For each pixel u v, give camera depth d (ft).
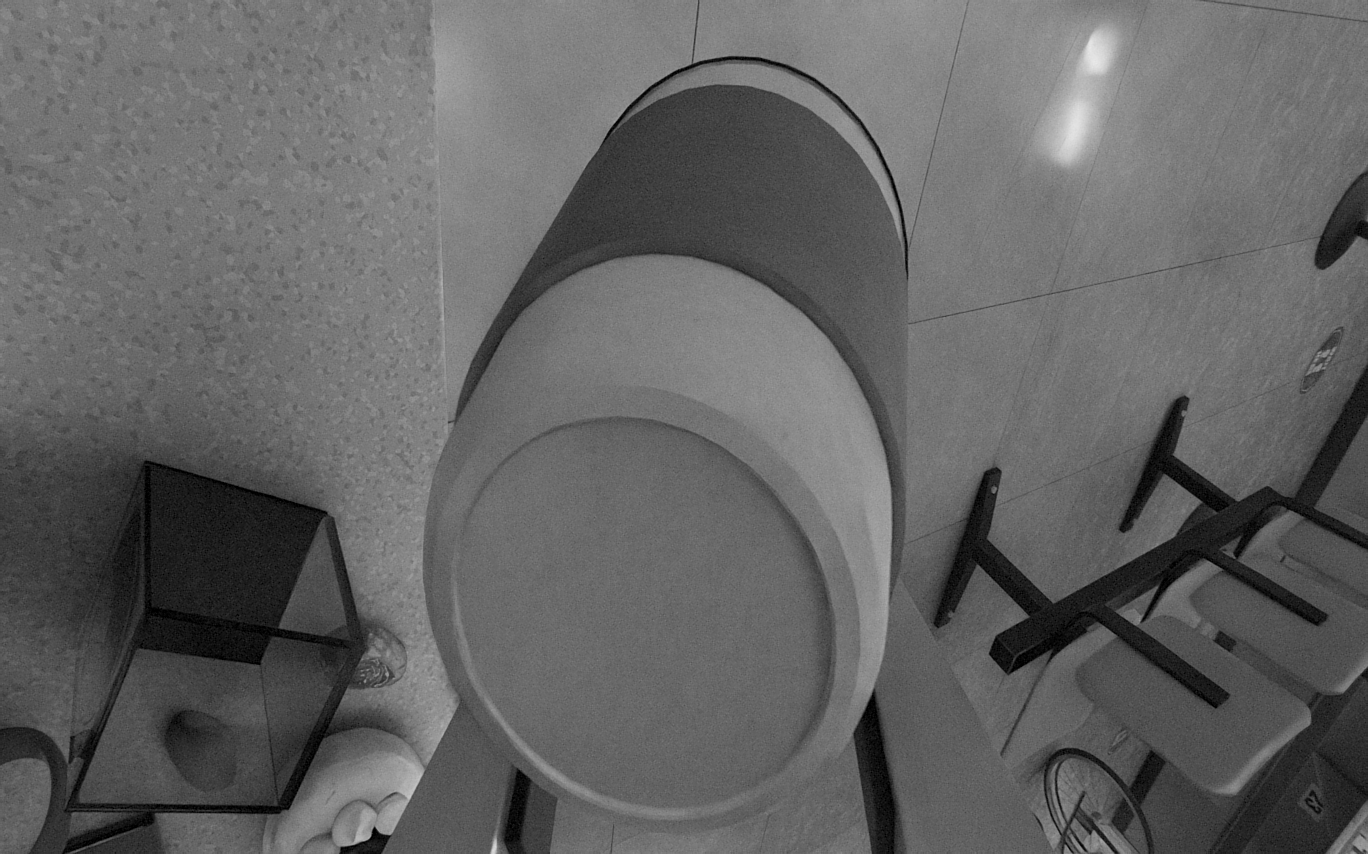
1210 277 8.131
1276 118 7.372
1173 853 17.153
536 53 3.461
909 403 6.195
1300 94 7.418
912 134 4.909
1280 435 11.966
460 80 3.341
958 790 0.250
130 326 0.921
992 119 5.242
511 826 0.273
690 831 0.246
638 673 0.228
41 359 0.886
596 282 0.231
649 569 0.215
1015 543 8.444
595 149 3.818
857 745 0.304
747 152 0.307
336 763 1.280
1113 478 9.117
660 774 0.241
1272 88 7.077
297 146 0.932
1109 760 15.477
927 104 4.862
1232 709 5.745
